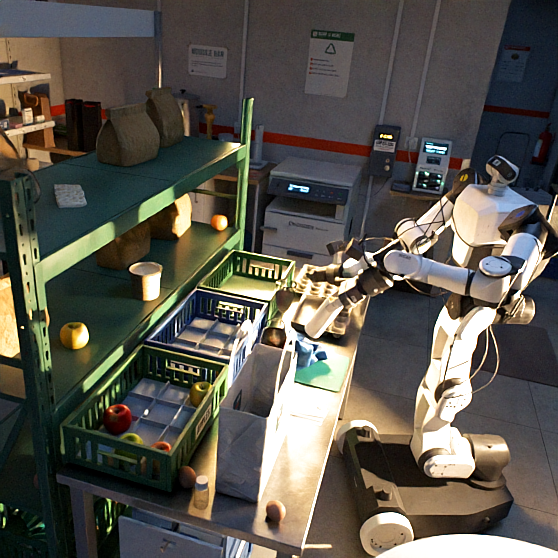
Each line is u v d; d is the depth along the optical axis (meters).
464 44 3.493
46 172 1.739
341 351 1.961
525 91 6.824
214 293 2.010
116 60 4.180
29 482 1.608
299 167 3.756
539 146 6.402
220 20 3.849
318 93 3.863
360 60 3.702
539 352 3.610
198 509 1.285
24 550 1.692
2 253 1.174
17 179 1.033
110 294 1.868
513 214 1.629
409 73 3.650
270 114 4.020
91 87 4.327
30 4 1.580
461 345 1.942
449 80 3.601
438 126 3.734
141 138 1.906
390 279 1.581
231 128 4.145
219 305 2.170
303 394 1.716
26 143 4.040
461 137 3.722
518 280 1.434
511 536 2.256
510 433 2.849
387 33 3.590
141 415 1.524
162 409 1.573
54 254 1.191
